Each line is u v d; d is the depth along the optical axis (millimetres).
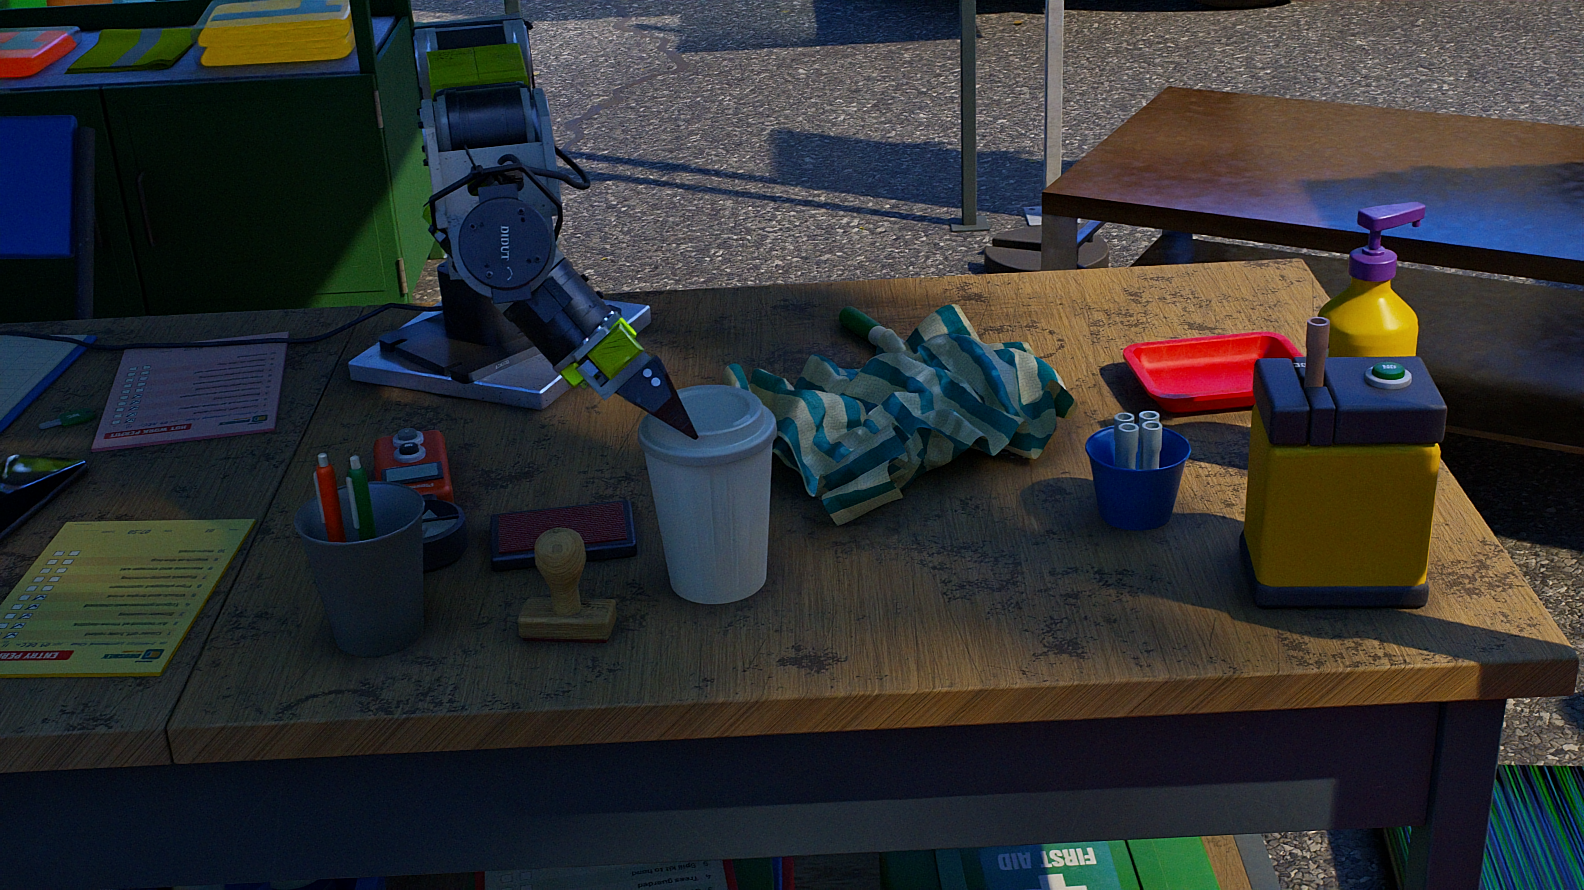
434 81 1304
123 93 3498
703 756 1290
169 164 3558
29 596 1374
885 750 1291
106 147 3543
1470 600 1286
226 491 1513
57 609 1356
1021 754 1294
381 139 3546
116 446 1589
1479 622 1261
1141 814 1318
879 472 1382
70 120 2274
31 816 1302
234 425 1613
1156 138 3177
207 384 1691
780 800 1308
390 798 1301
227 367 1722
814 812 1313
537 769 1293
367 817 1308
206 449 1581
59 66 3630
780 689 1230
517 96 1255
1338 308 1394
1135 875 1754
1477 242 2700
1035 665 1241
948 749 1291
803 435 1476
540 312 1248
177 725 1226
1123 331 1708
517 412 1617
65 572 1403
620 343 1211
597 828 1315
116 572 1399
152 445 1593
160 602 1358
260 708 1238
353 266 3654
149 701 1252
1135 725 1285
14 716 1243
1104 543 1376
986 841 1326
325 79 3493
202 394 1672
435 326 1721
